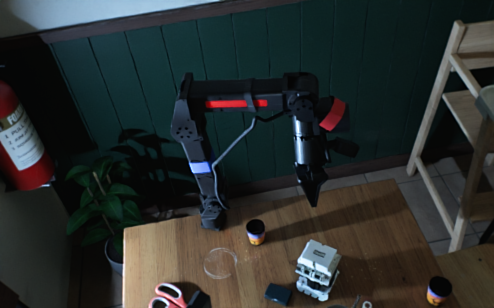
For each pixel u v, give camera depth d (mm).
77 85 1713
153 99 1812
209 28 1644
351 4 1675
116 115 1836
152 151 2000
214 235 1260
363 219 1257
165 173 2106
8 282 1523
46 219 1945
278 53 1765
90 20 1562
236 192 2278
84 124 1839
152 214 2280
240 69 1784
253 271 1179
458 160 2354
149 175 2097
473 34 1666
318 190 1007
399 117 2115
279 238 1237
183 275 1187
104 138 1906
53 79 1679
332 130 979
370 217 1259
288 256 1199
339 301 1109
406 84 1985
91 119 1829
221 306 1124
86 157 1959
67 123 1822
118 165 1721
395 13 1734
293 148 2136
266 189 2301
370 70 1898
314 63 1826
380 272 1150
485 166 2315
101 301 1994
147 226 1299
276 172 2230
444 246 2038
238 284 1158
